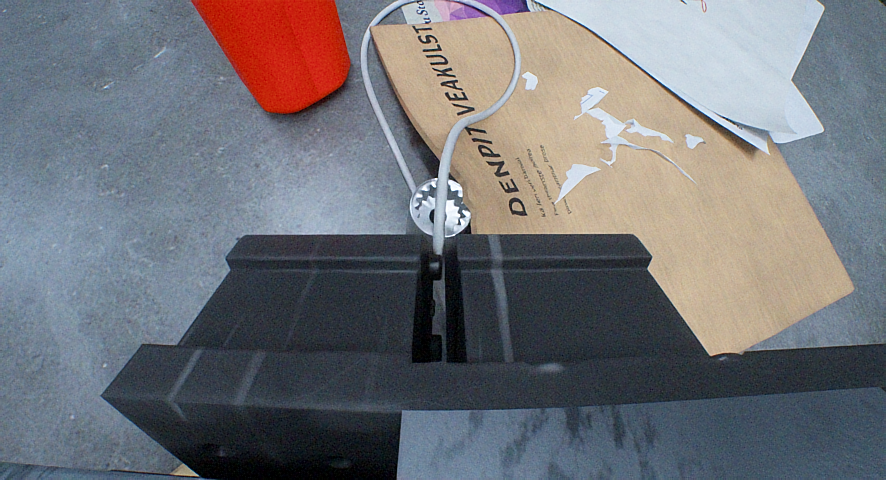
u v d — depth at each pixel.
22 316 0.152
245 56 0.151
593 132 0.217
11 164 0.173
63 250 0.163
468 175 0.156
